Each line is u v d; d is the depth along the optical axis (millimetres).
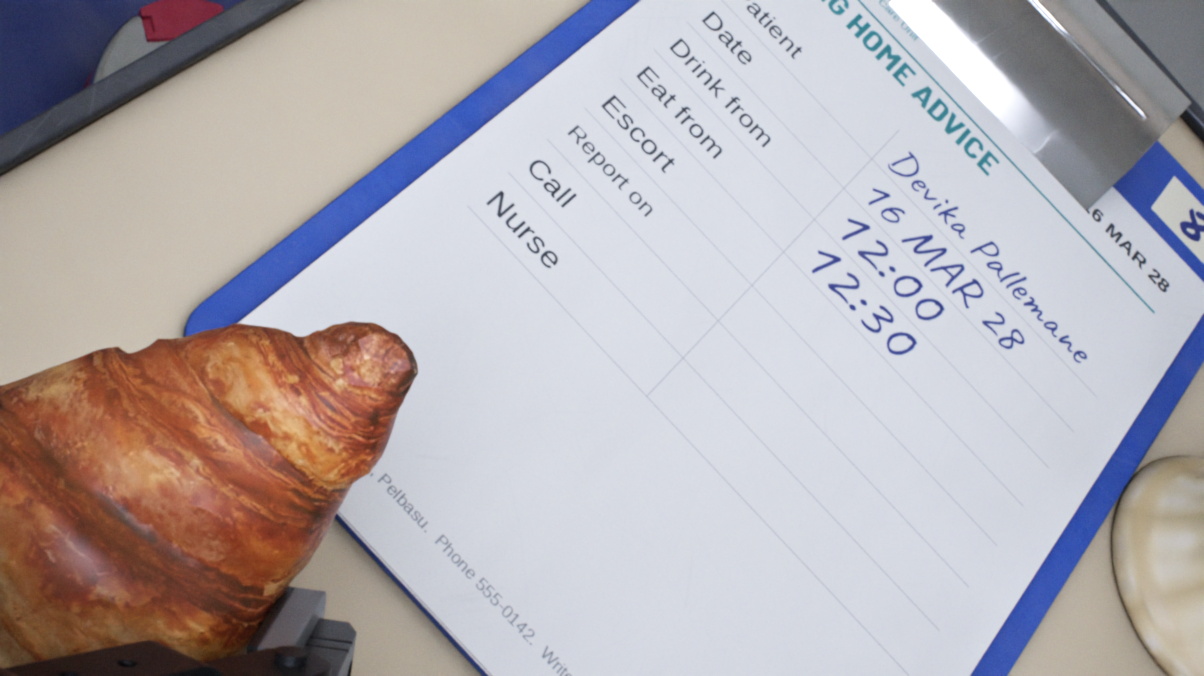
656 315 482
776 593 460
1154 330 571
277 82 465
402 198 461
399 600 416
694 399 475
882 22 577
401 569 415
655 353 476
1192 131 633
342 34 481
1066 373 544
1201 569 508
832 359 504
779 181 525
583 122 501
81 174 427
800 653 455
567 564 436
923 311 528
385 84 480
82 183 426
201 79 455
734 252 505
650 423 465
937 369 520
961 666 476
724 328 491
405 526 420
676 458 464
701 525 458
